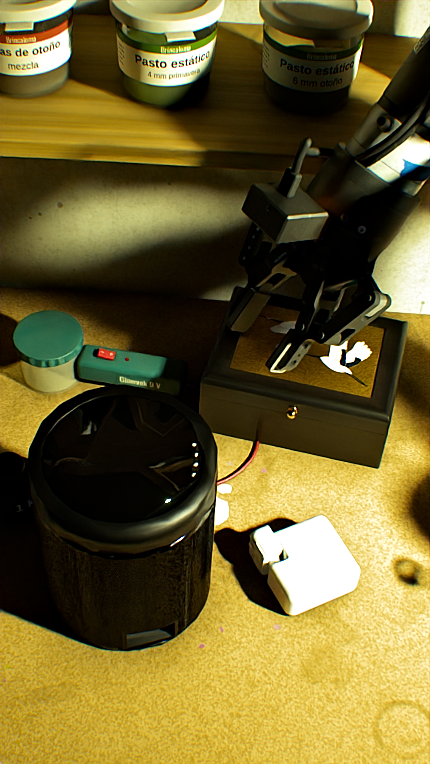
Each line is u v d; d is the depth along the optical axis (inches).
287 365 31.86
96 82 34.82
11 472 38.28
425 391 45.17
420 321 48.08
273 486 41.43
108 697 35.05
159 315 47.58
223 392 41.17
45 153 32.76
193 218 45.25
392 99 28.89
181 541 32.16
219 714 34.81
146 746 33.89
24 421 43.09
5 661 35.75
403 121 28.70
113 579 32.55
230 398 41.32
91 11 38.07
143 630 35.17
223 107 34.07
